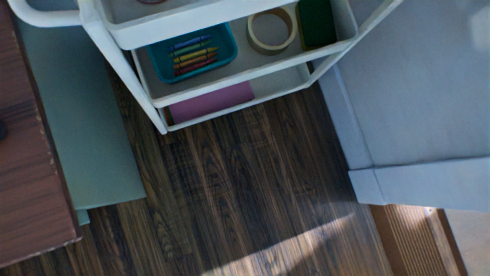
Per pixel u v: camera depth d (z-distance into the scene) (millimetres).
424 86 782
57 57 664
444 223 1251
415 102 828
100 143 779
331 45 762
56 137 522
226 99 1121
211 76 800
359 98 1068
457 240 1255
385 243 1228
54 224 434
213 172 1203
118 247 1155
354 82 1067
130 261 1154
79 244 1145
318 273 1203
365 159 1114
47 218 434
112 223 1160
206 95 1117
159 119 917
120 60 478
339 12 810
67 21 391
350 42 787
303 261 1202
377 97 974
